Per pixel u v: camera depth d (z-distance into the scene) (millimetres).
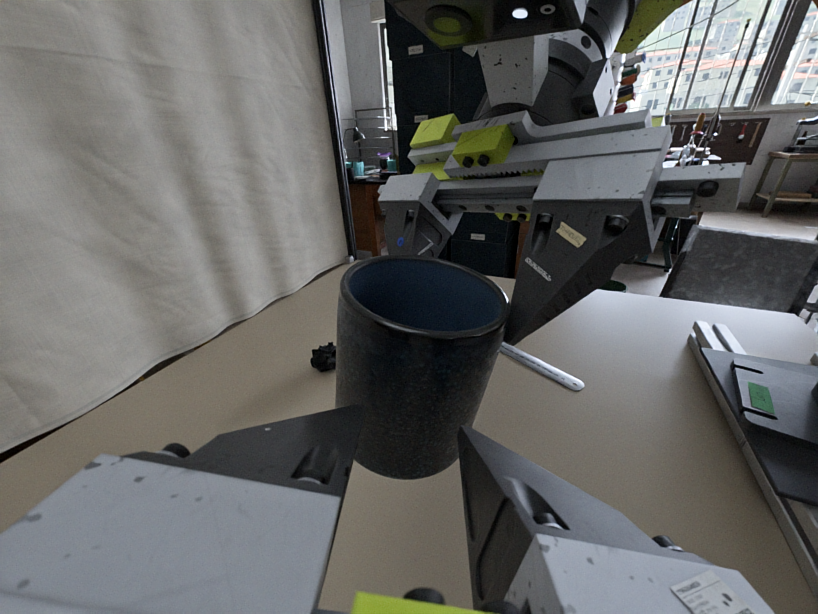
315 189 817
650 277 2606
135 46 450
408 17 136
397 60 1586
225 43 551
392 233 215
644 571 59
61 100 395
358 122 6263
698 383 459
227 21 548
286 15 660
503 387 467
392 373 126
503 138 158
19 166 374
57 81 389
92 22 404
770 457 305
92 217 443
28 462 387
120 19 432
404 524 309
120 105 440
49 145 396
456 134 180
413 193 202
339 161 836
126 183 461
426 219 205
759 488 325
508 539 72
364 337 125
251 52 598
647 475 342
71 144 411
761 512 305
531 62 146
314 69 738
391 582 269
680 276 1758
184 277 552
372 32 5467
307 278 832
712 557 276
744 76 3997
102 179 441
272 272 730
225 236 605
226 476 57
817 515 264
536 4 115
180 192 534
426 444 147
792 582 259
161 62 474
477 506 92
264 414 439
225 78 564
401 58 1575
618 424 402
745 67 3962
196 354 571
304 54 711
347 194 885
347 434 92
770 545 282
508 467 94
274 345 586
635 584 56
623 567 59
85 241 441
